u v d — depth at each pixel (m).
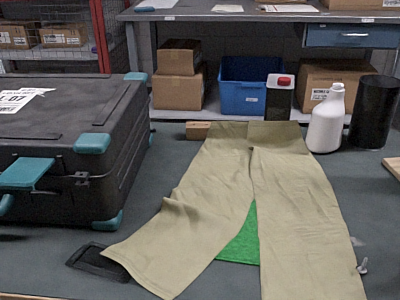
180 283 0.678
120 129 0.792
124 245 0.749
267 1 2.444
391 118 1.015
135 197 0.900
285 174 0.958
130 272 0.683
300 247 0.745
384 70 2.885
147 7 2.255
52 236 0.790
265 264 0.707
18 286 0.679
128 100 0.865
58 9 2.911
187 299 0.651
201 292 0.663
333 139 1.020
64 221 0.796
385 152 1.051
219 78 2.451
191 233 0.783
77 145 0.686
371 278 0.679
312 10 2.180
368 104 0.994
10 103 0.863
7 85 0.965
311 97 2.485
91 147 0.683
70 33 2.616
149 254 0.736
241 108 2.509
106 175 0.719
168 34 2.929
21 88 0.943
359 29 2.103
